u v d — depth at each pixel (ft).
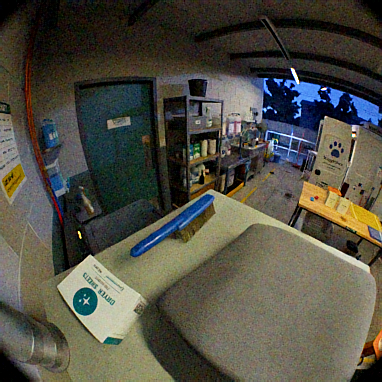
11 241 0.537
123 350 0.374
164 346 0.444
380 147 3.752
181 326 0.412
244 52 6.098
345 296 0.303
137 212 3.371
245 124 11.397
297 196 9.217
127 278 0.818
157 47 3.992
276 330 0.337
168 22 3.252
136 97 4.848
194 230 1.231
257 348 0.284
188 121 5.033
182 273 0.890
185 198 7.163
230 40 4.817
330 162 7.465
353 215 3.033
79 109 3.272
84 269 0.644
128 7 1.792
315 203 3.905
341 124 5.793
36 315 0.340
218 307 0.475
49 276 0.964
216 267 0.745
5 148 0.673
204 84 5.184
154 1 1.620
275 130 35.247
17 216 0.798
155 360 0.357
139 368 0.293
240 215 1.418
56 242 1.761
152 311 0.635
